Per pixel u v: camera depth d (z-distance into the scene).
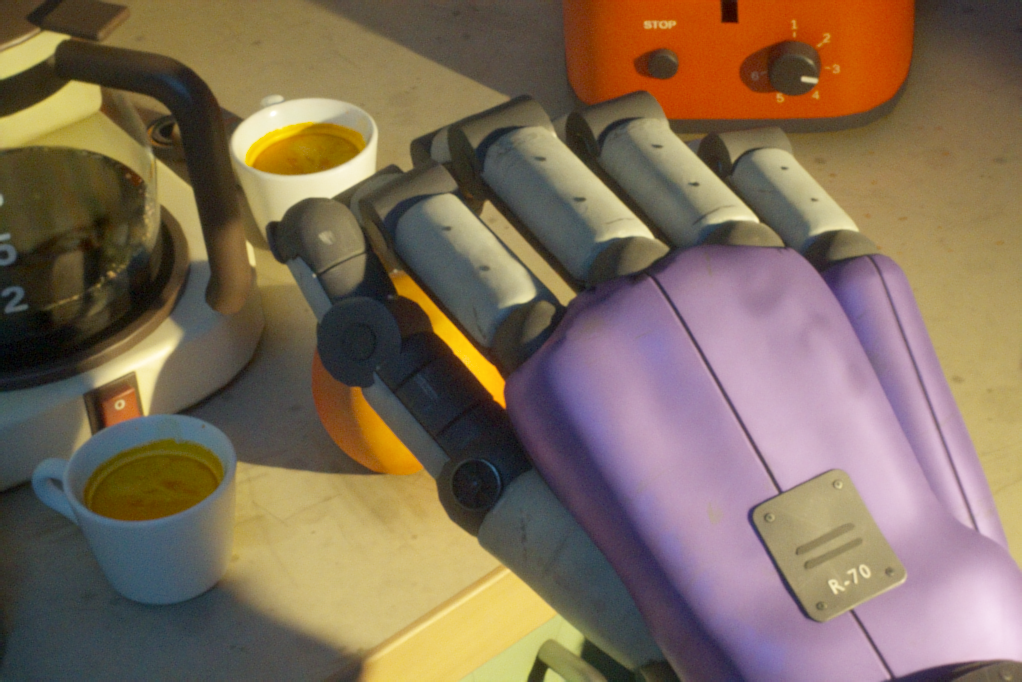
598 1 1.189
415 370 0.836
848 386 0.808
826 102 1.202
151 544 0.974
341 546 1.024
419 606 0.994
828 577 0.784
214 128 0.994
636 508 0.788
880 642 0.777
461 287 0.829
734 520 0.788
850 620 0.779
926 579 0.787
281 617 0.995
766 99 1.204
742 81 1.199
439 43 1.316
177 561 0.984
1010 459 1.035
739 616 0.780
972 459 0.823
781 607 0.780
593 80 1.218
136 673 0.977
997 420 1.055
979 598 0.789
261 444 1.077
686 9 1.180
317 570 1.014
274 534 1.032
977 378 1.076
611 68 1.208
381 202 0.859
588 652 1.118
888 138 1.220
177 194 1.151
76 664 0.983
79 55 1.001
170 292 1.083
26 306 1.035
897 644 0.777
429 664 0.998
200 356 1.078
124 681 0.974
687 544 0.785
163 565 0.983
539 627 1.086
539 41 1.311
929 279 1.132
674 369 0.799
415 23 1.333
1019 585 0.802
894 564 0.788
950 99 1.242
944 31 1.290
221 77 1.306
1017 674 0.766
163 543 0.974
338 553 1.021
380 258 0.924
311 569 1.015
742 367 0.802
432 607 0.993
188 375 1.078
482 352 0.826
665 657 0.800
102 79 0.998
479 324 0.822
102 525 0.971
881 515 0.795
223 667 0.976
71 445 1.059
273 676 0.970
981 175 1.190
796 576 0.783
